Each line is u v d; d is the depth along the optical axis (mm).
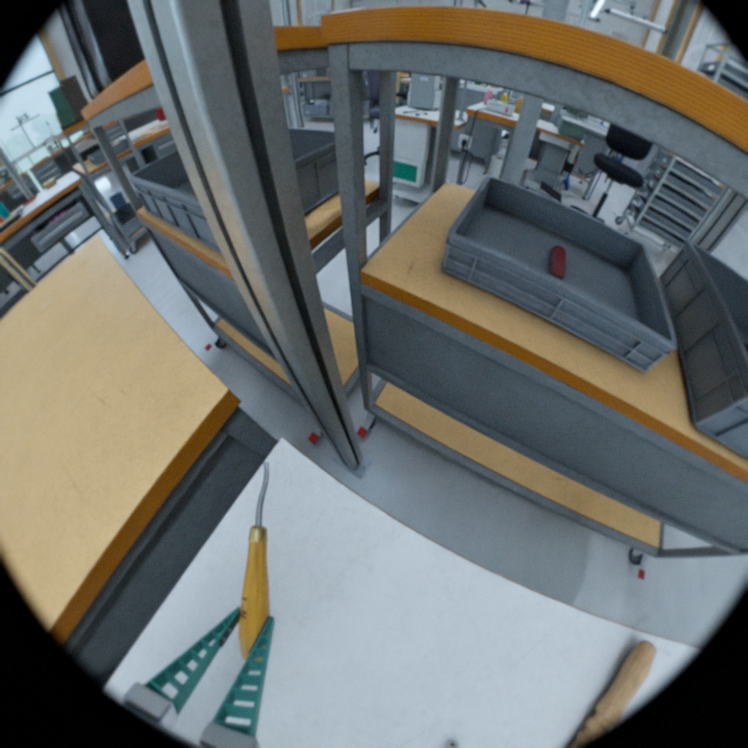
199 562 184
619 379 309
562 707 103
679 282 377
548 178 2146
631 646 122
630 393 294
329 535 213
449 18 142
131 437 250
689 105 91
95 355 318
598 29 4164
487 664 139
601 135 1931
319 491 238
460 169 1612
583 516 665
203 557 187
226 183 130
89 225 2260
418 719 113
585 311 322
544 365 340
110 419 259
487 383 464
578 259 456
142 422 263
